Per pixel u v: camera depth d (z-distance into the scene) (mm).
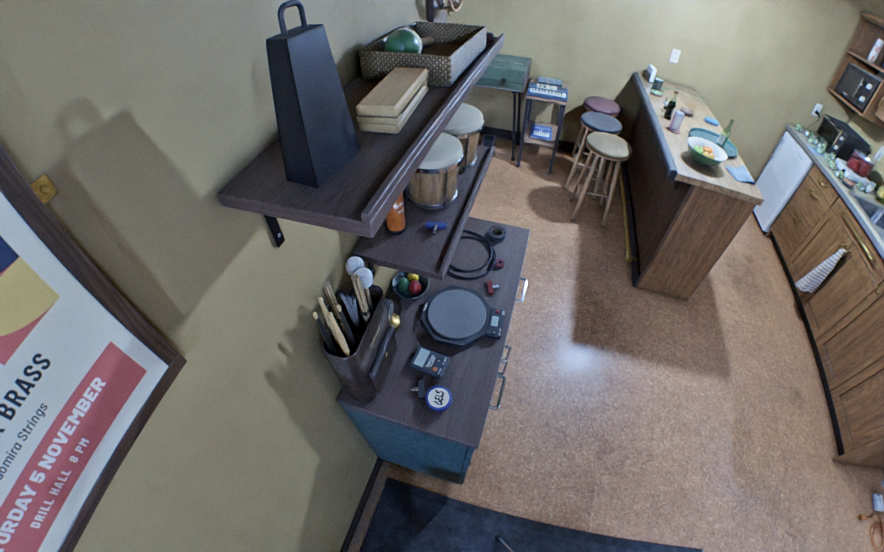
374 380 864
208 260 433
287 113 357
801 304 2093
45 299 218
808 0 1613
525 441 1666
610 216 2770
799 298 2129
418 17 861
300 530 863
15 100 165
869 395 1259
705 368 1869
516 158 3311
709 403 1723
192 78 331
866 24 1466
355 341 778
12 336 190
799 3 1664
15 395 193
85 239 260
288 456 744
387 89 508
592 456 1596
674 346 1980
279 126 374
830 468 1353
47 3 159
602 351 1982
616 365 1919
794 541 1156
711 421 1653
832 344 1649
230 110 402
